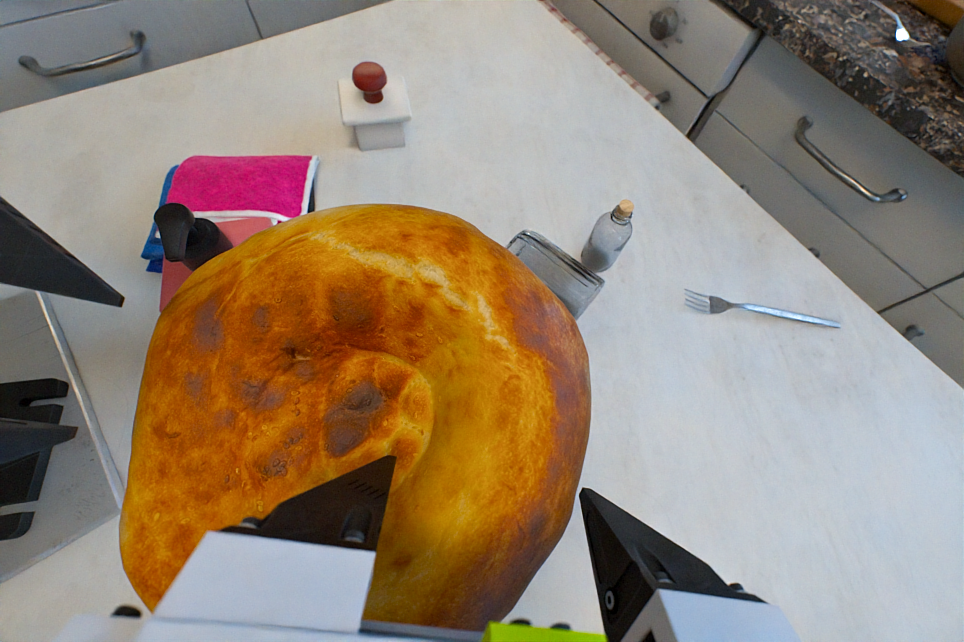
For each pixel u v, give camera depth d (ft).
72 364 1.305
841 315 1.667
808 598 1.256
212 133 1.731
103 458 1.194
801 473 1.402
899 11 1.875
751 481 1.376
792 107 2.075
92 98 1.741
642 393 1.460
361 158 1.751
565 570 1.224
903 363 1.607
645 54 2.417
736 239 1.769
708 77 2.193
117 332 1.373
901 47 1.770
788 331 1.615
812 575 1.282
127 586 1.116
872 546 1.333
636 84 2.367
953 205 1.791
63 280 0.488
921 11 1.888
